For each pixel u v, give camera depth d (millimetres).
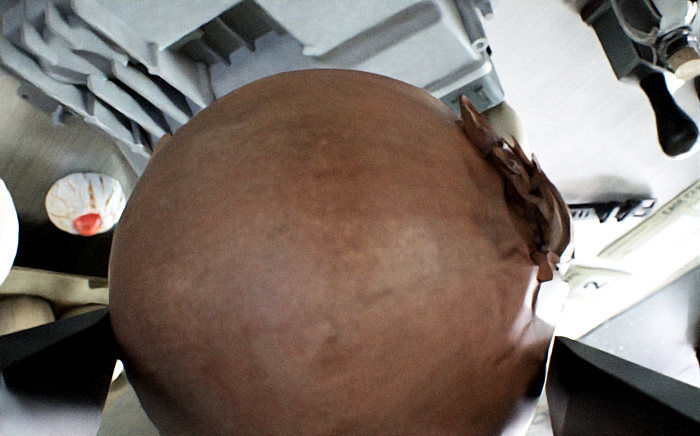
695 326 3540
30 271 628
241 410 133
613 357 147
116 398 818
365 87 148
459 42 504
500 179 147
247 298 131
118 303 145
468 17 519
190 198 139
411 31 491
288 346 130
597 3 560
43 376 129
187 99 529
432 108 150
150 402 145
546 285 147
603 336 3401
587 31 584
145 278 140
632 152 712
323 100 144
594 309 940
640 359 3696
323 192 133
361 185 133
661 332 3505
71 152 576
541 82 618
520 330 142
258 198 134
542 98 632
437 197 136
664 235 838
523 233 146
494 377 139
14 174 581
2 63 450
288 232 131
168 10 468
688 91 661
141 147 527
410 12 486
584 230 798
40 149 567
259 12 493
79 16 437
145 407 149
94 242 660
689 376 4028
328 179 134
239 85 519
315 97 145
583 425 144
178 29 480
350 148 137
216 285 132
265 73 514
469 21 517
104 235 656
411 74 517
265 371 131
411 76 519
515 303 140
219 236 134
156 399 143
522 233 145
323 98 144
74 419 142
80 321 148
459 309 134
